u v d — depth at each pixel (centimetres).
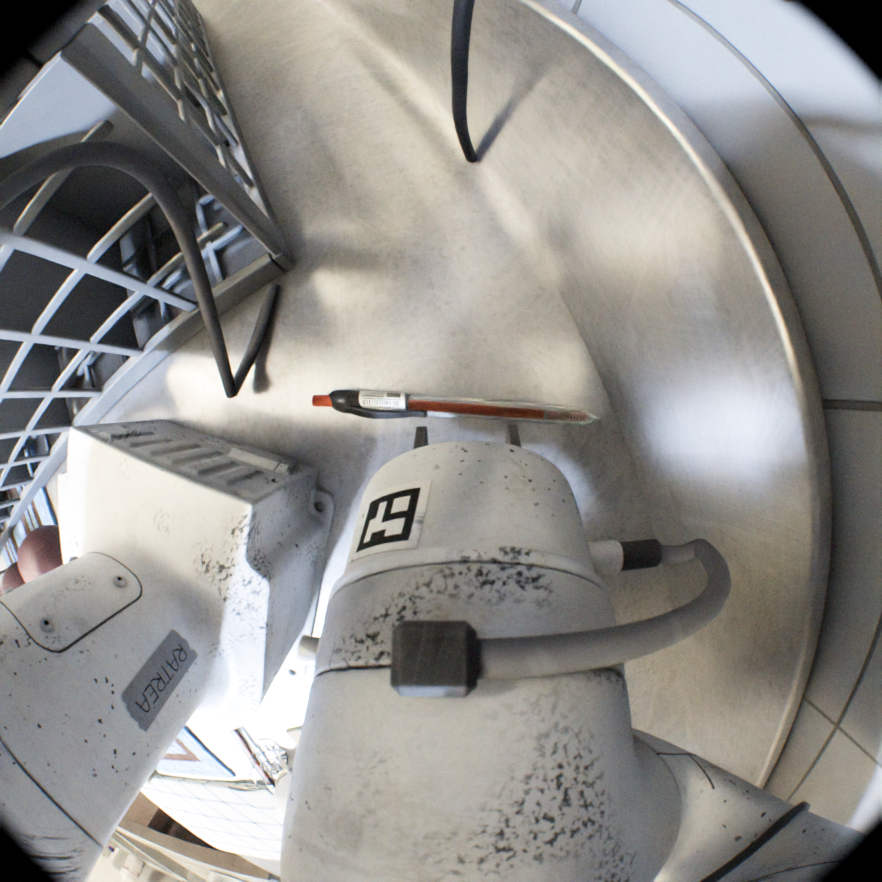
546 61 6.6
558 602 6.1
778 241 5.4
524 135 11.0
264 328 16.5
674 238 8.0
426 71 12.8
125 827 27.1
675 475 14.3
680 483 14.1
